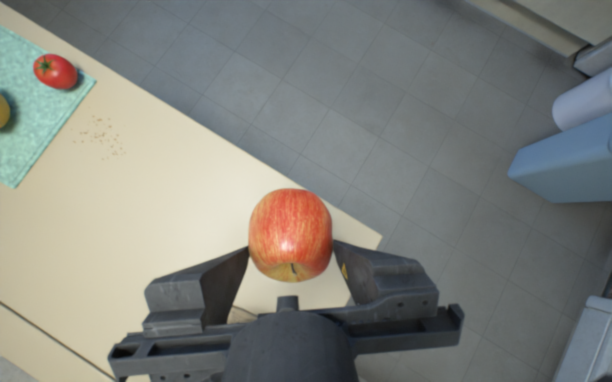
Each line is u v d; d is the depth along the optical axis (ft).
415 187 4.021
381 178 4.019
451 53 4.397
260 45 4.266
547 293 3.865
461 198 4.026
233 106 4.089
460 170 4.094
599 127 2.957
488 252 3.919
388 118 4.172
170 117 1.479
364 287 0.459
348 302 3.724
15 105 1.437
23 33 1.516
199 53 4.198
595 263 3.965
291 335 0.294
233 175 1.445
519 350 3.727
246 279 1.366
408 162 4.076
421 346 0.381
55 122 1.431
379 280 0.401
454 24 4.484
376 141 4.105
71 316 1.303
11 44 1.488
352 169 4.020
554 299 3.857
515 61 4.428
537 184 3.847
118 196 1.401
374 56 4.326
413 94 4.254
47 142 1.413
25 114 1.431
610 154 2.728
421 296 0.375
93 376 1.267
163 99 4.057
